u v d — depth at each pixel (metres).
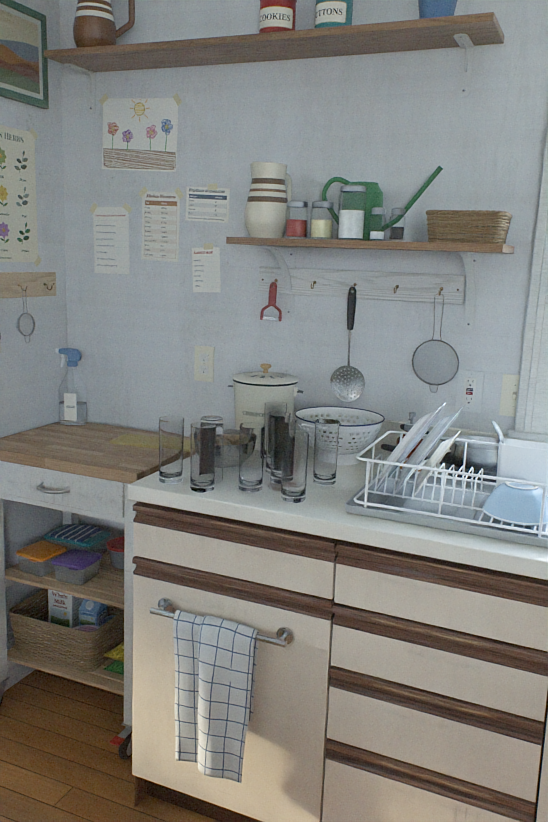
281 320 2.276
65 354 2.534
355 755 1.724
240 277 2.357
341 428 2.004
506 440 1.817
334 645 1.704
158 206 2.429
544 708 1.536
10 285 2.363
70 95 2.492
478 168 2.024
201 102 2.311
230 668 1.741
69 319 2.647
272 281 2.264
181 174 2.379
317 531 1.651
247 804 1.876
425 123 2.059
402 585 1.614
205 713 1.770
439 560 1.589
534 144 1.961
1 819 2.003
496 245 1.811
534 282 1.988
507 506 1.596
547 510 1.594
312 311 2.280
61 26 2.461
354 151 2.149
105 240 2.531
